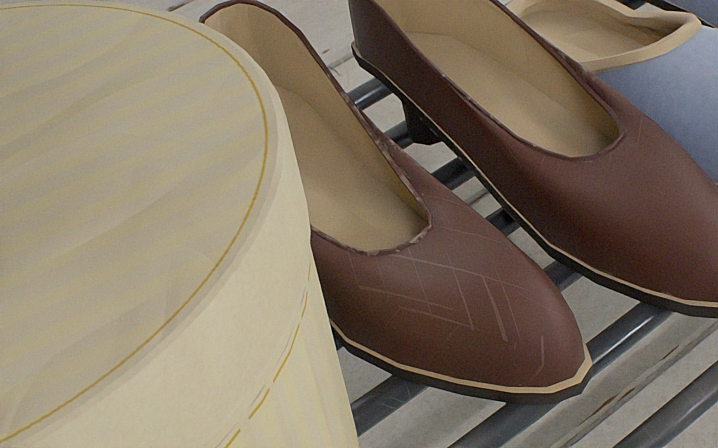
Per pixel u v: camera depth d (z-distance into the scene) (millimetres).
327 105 631
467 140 625
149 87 453
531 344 521
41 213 402
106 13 506
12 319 362
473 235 562
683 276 550
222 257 369
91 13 508
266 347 386
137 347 344
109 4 512
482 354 529
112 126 436
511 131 606
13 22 514
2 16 521
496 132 602
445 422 695
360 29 654
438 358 540
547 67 647
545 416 687
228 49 465
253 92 438
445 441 684
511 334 523
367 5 633
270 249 384
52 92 462
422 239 562
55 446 325
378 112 947
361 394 722
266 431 399
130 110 443
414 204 616
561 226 587
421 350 543
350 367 741
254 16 638
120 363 340
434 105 633
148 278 367
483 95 652
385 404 553
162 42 478
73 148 429
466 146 629
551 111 652
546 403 533
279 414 406
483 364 531
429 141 693
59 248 385
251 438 392
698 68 623
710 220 552
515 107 645
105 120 440
